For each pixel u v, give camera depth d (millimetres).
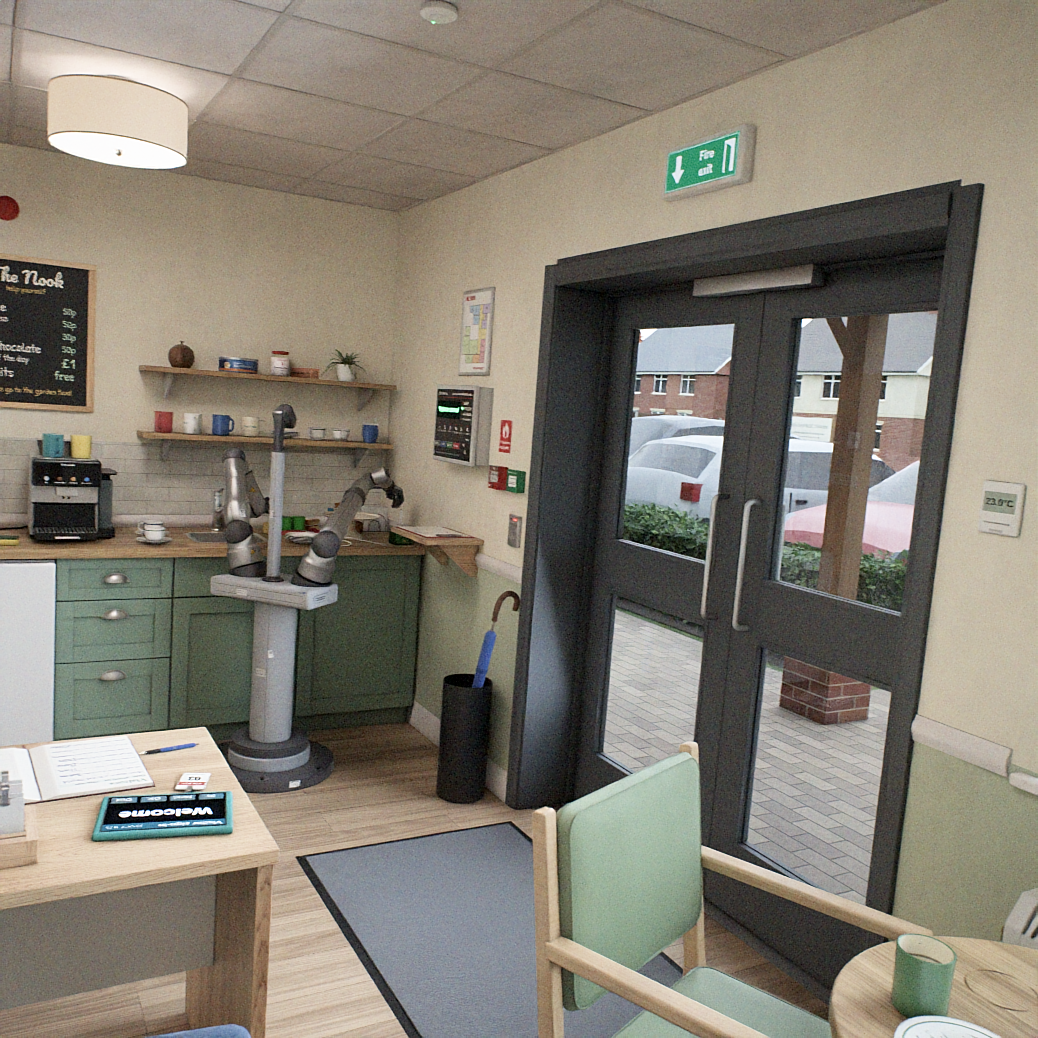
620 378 3625
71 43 2790
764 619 2945
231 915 1967
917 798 2161
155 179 4344
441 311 4455
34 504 3956
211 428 4614
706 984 1911
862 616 2615
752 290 2915
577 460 3692
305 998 2508
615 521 3662
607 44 2505
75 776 1996
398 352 4919
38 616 3763
